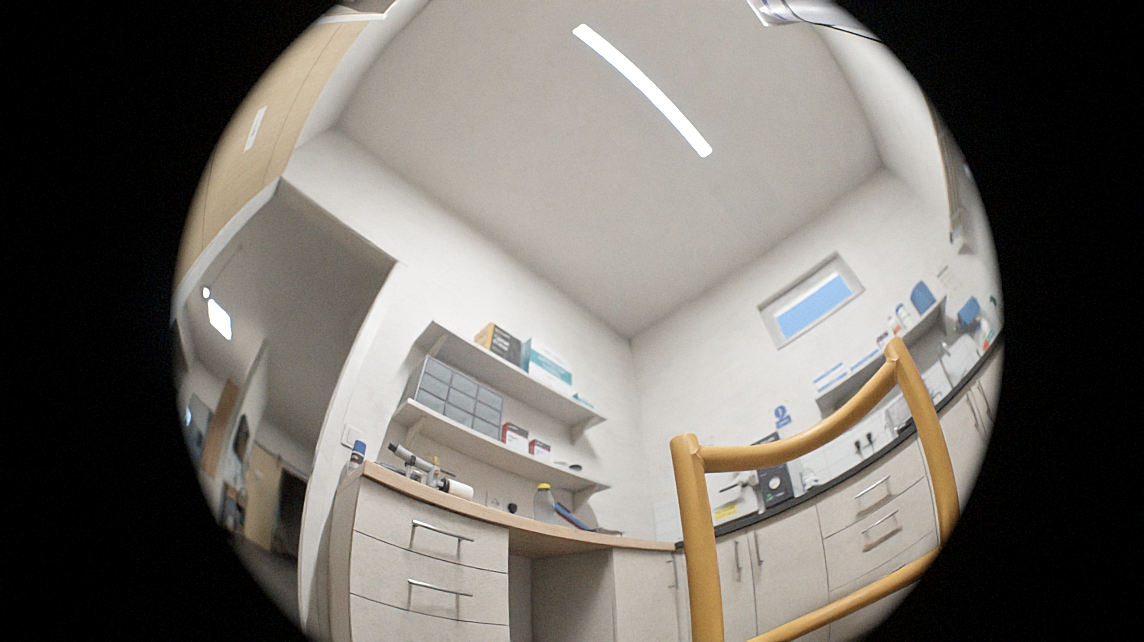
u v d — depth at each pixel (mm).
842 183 2113
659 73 1681
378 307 1469
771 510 1142
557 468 1552
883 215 1810
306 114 946
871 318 1681
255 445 4054
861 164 1945
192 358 3045
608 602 980
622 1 1287
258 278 2448
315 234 2266
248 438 2820
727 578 1096
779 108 1761
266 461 4129
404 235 1838
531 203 2339
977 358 867
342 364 3448
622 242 2591
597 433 2241
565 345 2503
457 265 2080
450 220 2244
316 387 3785
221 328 2851
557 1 1281
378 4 482
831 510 956
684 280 2850
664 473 2315
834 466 1471
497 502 1429
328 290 2701
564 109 1868
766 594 924
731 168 2149
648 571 1169
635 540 1202
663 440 2482
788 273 2366
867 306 1735
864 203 1992
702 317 2816
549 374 1902
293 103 742
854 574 695
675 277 2827
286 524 5502
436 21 1264
